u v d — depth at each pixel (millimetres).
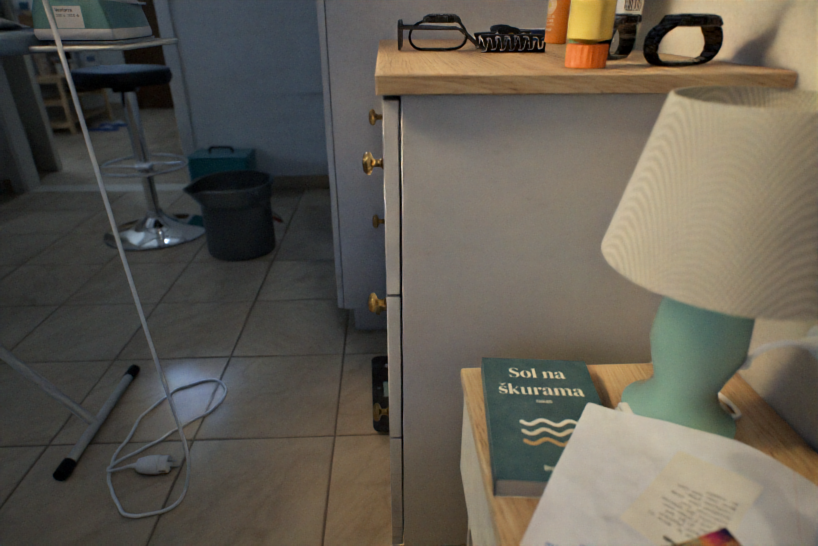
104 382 1421
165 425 1272
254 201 2028
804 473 509
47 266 2074
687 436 507
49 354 1537
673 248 411
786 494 442
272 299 1833
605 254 486
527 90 543
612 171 597
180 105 2764
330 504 1067
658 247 422
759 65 611
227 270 2041
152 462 1118
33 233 2386
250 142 2879
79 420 1288
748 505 425
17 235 2364
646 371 654
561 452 505
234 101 2779
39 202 2779
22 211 2652
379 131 1380
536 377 609
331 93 1332
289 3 2585
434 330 682
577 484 470
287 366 1485
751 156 369
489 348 699
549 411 557
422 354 699
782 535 402
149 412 1314
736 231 382
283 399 1358
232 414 1307
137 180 3146
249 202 2015
